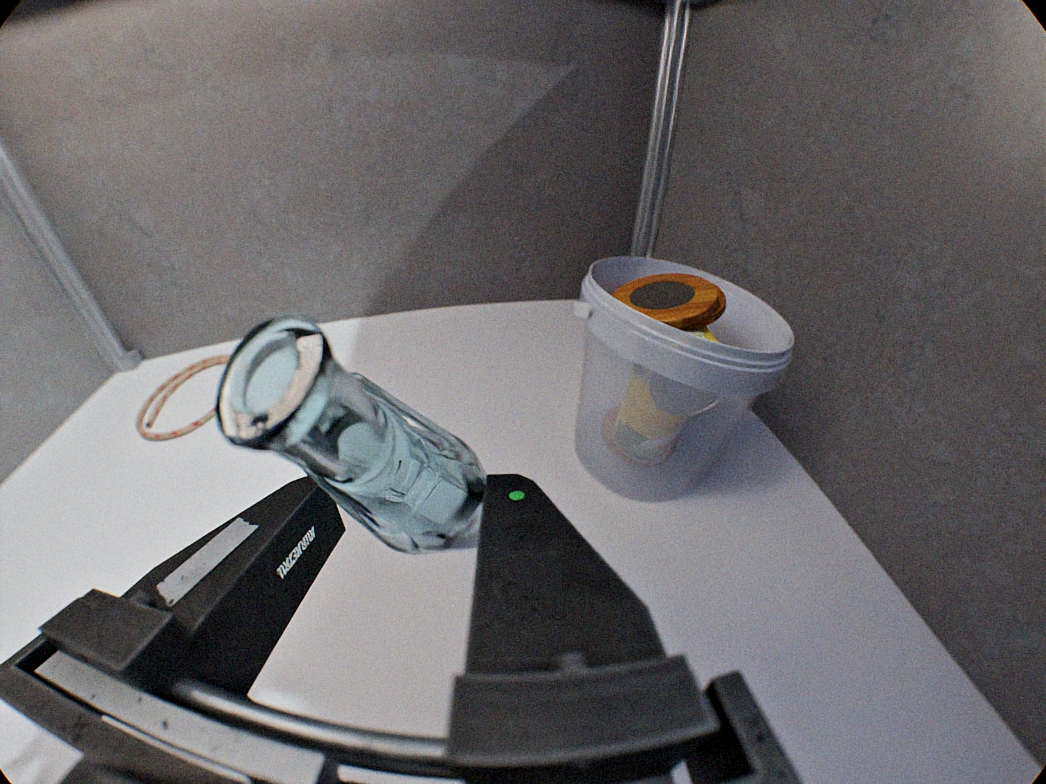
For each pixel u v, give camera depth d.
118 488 0.253
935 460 0.191
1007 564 0.120
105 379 0.413
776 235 0.357
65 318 0.317
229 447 0.340
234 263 0.460
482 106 0.427
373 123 0.399
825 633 0.198
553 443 0.395
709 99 0.378
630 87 0.440
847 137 0.214
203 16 0.201
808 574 0.249
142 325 0.441
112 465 0.276
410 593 0.246
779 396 0.407
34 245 0.241
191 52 0.224
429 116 0.418
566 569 0.065
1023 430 0.118
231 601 0.051
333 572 0.248
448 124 0.435
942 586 0.170
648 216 0.596
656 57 0.401
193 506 0.265
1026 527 0.111
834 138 0.228
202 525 0.251
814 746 0.129
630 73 0.421
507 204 0.560
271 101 0.317
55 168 0.217
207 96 0.272
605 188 0.576
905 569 0.211
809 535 0.286
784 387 0.396
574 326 0.629
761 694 0.170
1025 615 0.100
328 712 0.156
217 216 0.396
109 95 0.204
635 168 0.556
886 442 0.246
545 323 0.630
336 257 0.531
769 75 0.267
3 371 0.213
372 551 0.272
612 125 0.489
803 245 0.320
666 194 0.564
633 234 0.652
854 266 0.258
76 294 0.321
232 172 0.362
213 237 0.414
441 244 0.579
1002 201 0.108
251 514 0.080
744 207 0.397
